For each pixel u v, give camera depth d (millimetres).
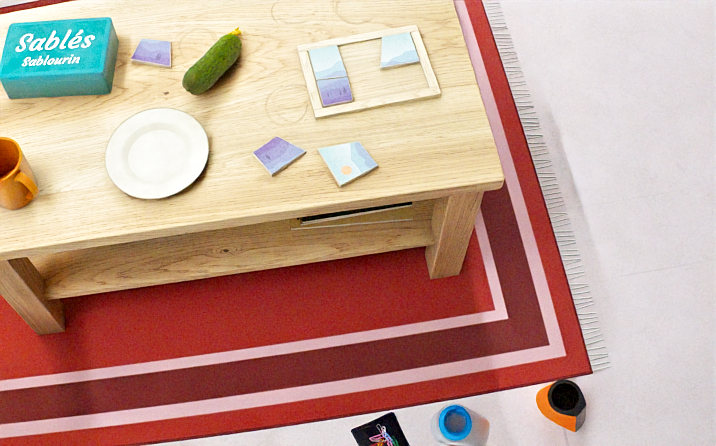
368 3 1528
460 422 1582
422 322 1705
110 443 1586
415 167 1377
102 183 1359
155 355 1667
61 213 1334
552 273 1754
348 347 1680
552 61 2003
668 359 1675
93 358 1662
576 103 1950
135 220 1330
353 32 1498
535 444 1600
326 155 1375
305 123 1412
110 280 1586
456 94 1441
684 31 2058
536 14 2068
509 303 1724
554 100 1953
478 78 1970
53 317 1614
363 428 1604
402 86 1442
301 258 1611
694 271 1763
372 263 1761
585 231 1803
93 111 1421
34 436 1587
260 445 1596
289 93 1438
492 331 1697
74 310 1706
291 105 1428
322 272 1751
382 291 1734
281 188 1357
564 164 1876
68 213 1334
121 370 1652
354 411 1623
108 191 1353
